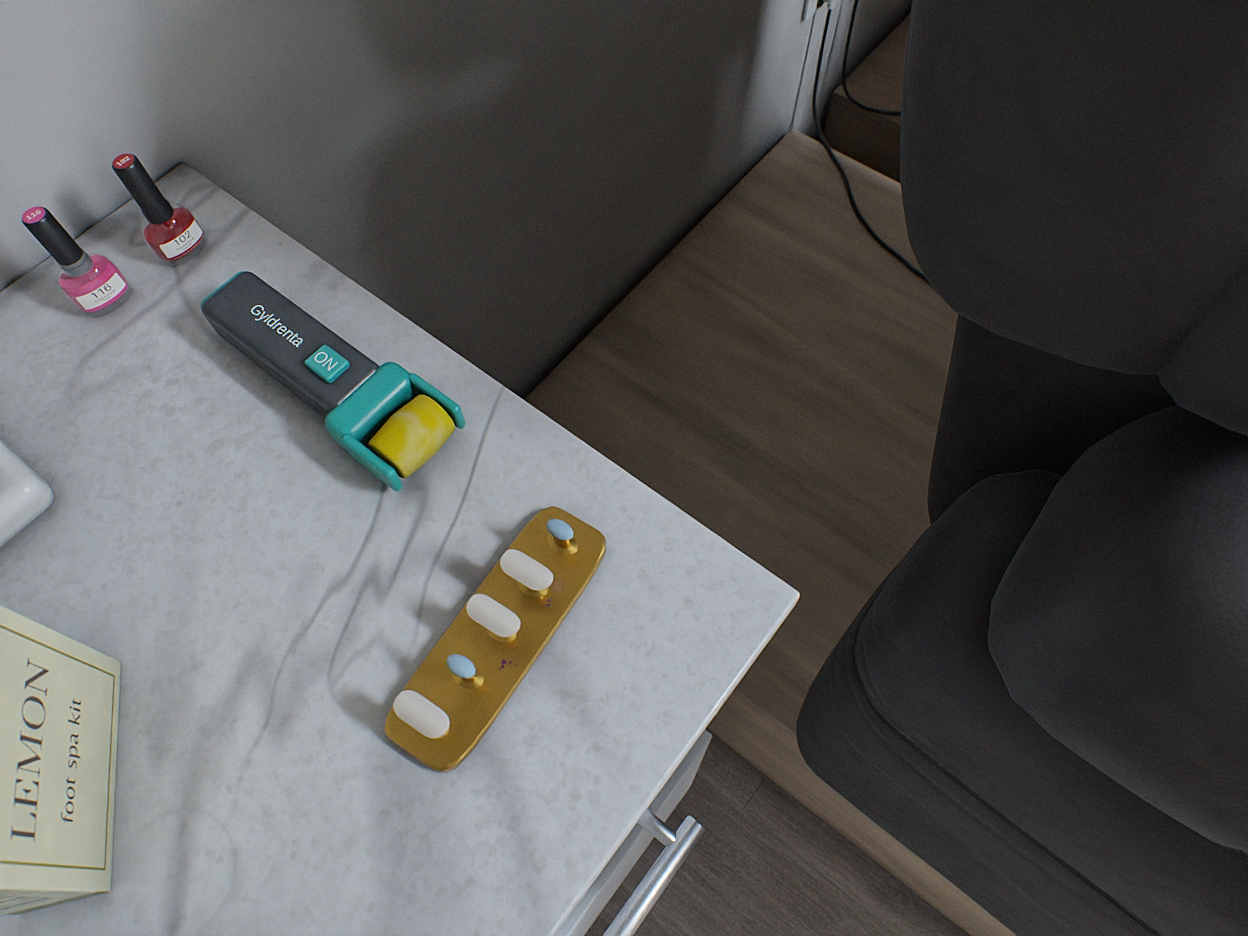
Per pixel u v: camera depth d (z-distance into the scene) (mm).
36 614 430
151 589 435
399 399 460
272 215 670
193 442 475
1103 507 381
